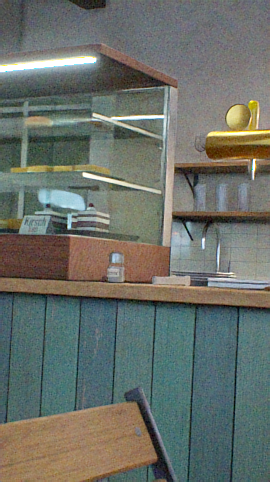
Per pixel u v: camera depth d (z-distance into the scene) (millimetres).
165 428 1991
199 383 1955
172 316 2000
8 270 2325
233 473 1900
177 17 4885
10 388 2222
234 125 2213
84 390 2108
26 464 581
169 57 4895
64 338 2147
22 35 5438
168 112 2691
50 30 5330
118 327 2071
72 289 2084
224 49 4724
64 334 2148
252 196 4588
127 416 703
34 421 608
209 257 4679
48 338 2171
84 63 2463
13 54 2491
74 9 5248
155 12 4959
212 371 1941
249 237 4569
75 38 5231
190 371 1968
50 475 595
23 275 2299
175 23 4889
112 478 2053
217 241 4602
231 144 2153
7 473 563
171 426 1984
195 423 1954
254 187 4586
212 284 2267
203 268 4693
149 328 2028
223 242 4643
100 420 671
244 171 4578
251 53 4642
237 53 4684
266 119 4575
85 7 5156
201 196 4514
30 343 2199
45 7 5360
